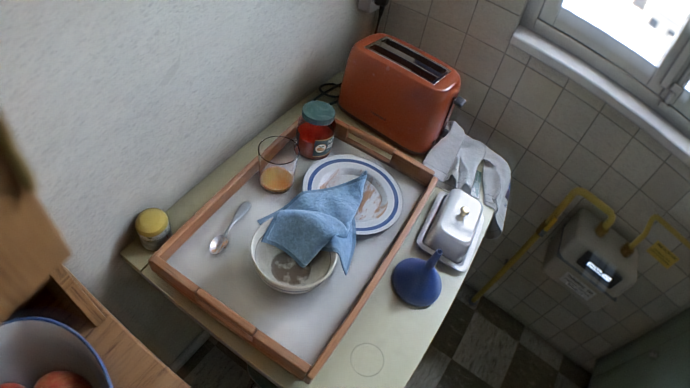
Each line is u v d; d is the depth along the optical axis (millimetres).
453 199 725
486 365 1327
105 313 541
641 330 953
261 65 745
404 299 668
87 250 646
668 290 800
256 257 635
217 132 766
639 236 742
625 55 637
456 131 853
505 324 1416
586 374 1264
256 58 718
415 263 664
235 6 580
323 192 745
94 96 479
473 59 903
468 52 899
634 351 965
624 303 966
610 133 729
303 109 742
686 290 744
